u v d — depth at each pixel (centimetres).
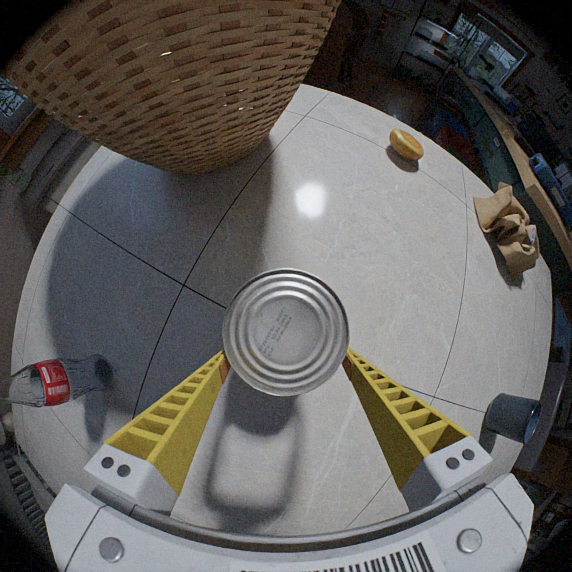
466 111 52.6
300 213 23.3
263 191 23.6
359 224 23.5
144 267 21.0
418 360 20.9
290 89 13.2
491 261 24.8
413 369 20.7
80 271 20.2
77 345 18.2
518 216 18.6
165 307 20.3
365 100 145.2
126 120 7.8
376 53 160.7
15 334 15.9
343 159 25.6
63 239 20.8
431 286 22.8
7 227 21.3
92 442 15.4
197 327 20.2
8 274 26.5
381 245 23.2
